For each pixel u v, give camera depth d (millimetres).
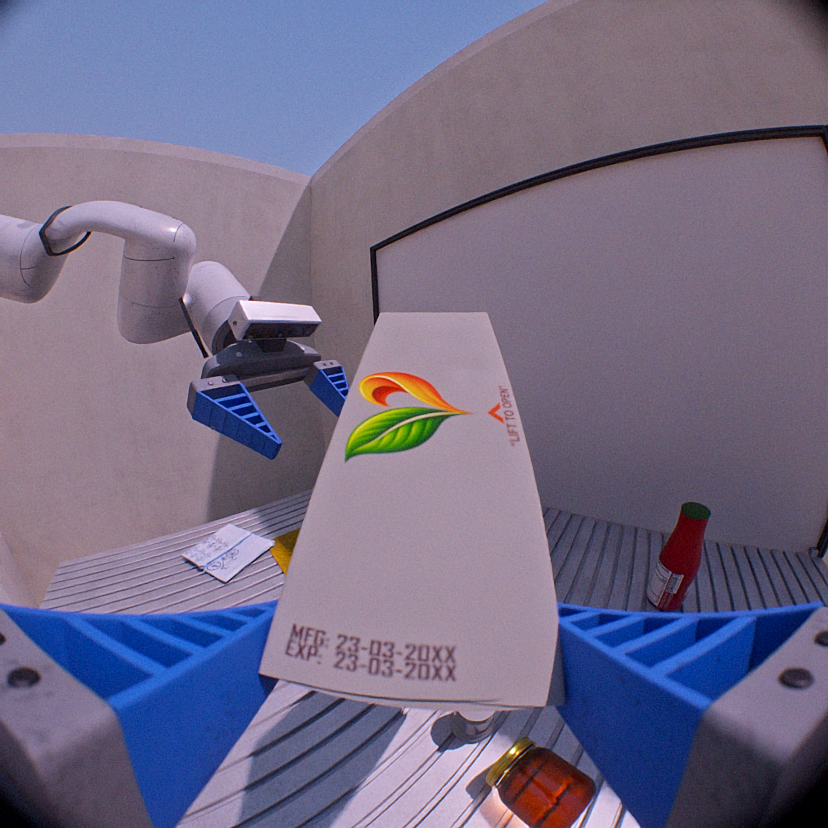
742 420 360
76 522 828
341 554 66
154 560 500
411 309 1046
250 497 1601
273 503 874
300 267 1795
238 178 1385
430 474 84
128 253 170
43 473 725
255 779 125
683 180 364
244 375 226
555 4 425
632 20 301
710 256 369
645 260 482
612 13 326
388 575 61
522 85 654
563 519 666
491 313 812
